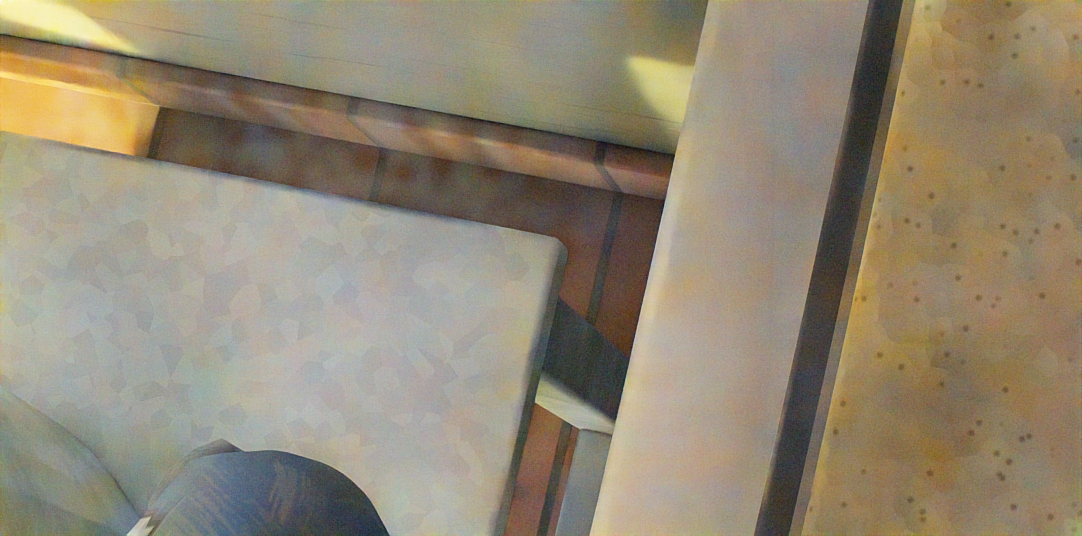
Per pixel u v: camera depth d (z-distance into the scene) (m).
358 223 0.826
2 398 0.746
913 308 0.296
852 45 0.367
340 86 1.219
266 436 0.826
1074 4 0.294
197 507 0.156
